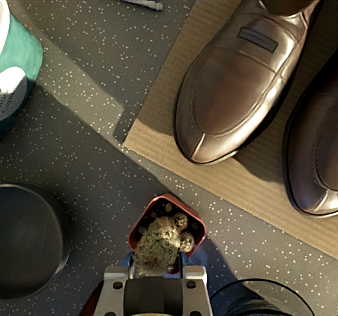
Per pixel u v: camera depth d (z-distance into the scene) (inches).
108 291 7.31
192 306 6.78
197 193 13.25
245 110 11.38
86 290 13.79
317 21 12.58
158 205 11.86
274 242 12.96
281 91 11.53
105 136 13.62
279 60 10.65
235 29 10.65
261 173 12.86
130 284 6.80
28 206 13.57
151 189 13.45
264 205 12.87
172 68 13.18
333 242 12.61
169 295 6.60
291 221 12.77
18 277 13.40
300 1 11.80
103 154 13.64
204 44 13.04
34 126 13.94
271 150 12.81
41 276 13.22
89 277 13.77
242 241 13.09
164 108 13.23
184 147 12.02
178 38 13.14
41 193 12.22
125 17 13.47
